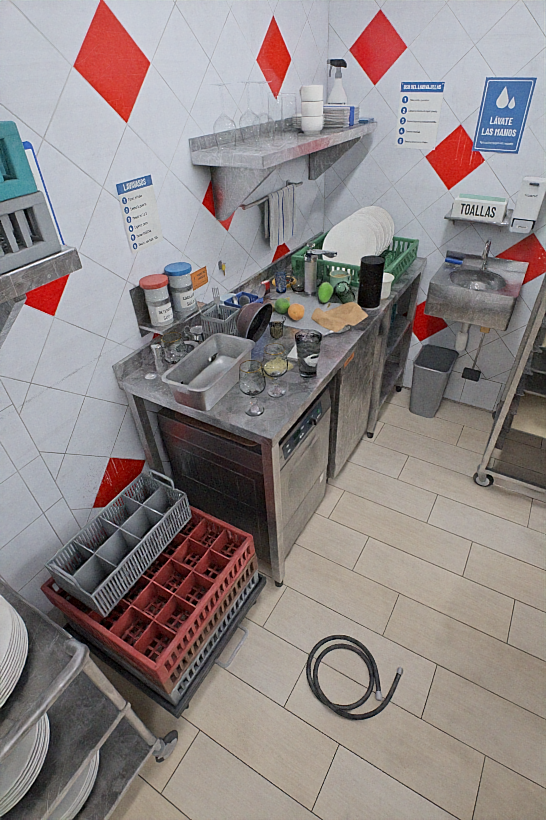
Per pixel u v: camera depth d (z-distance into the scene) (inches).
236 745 54.58
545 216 76.86
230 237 71.49
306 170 85.89
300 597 69.90
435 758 52.65
